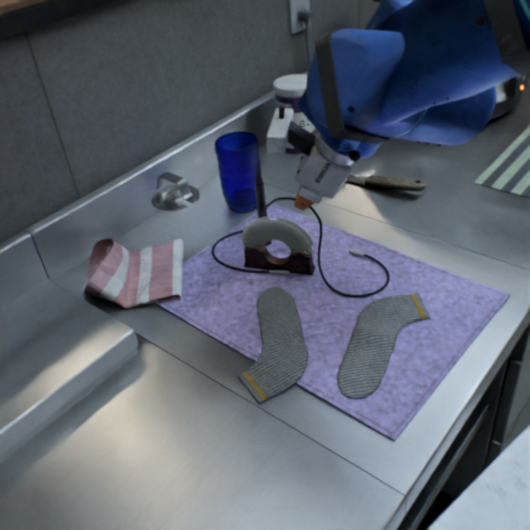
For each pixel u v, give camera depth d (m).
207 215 1.139
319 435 0.719
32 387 0.761
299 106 0.786
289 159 1.289
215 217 1.131
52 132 0.953
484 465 1.248
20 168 0.931
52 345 0.819
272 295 0.919
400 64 0.542
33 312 0.880
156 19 1.038
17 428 0.725
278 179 1.224
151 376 0.821
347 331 0.849
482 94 0.659
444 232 1.024
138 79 1.050
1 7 0.818
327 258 0.990
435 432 0.708
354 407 0.742
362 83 0.563
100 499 0.679
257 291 0.939
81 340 0.822
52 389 0.755
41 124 0.934
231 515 0.648
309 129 1.273
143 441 0.736
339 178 0.828
